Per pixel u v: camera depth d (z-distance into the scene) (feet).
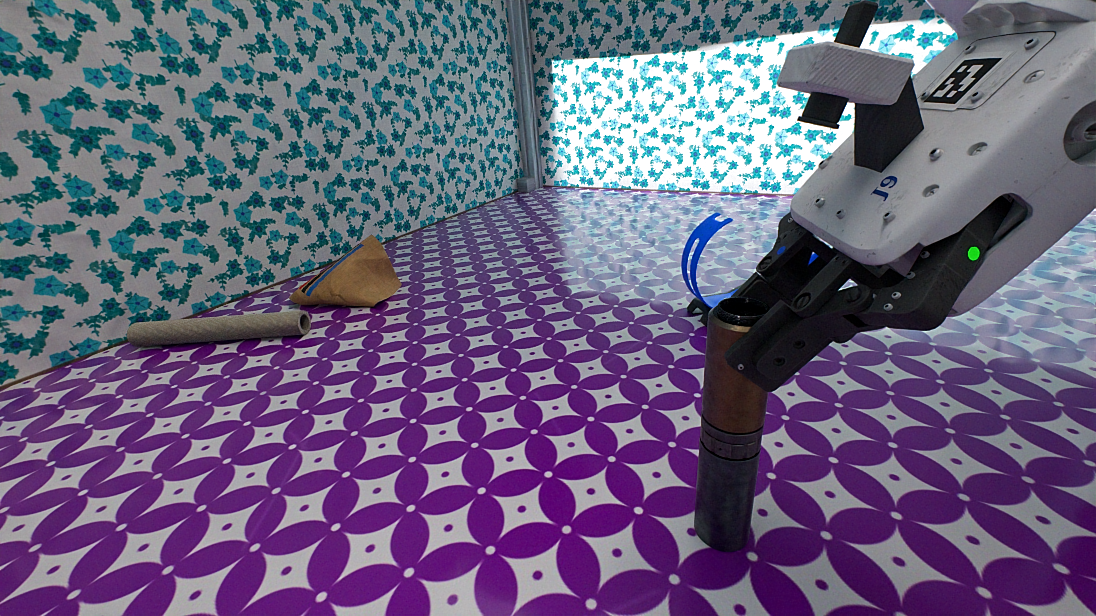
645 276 2.360
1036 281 1.979
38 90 1.815
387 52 3.041
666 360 1.660
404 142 3.262
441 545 1.060
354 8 2.809
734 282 2.209
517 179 4.406
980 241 0.580
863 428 1.287
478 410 1.488
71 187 1.925
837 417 1.333
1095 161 0.546
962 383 1.426
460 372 1.696
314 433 1.453
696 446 1.272
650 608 0.901
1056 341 1.585
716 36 3.362
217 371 1.846
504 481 1.214
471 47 3.663
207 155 2.295
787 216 0.941
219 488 1.278
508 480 1.216
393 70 3.099
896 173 0.646
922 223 0.581
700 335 1.796
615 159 4.105
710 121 3.598
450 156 3.653
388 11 3.003
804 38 3.117
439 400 1.553
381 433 1.426
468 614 0.918
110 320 2.090
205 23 2.212
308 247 2.794
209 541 1.126
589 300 2.158
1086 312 1.733
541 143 4.417
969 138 0.578
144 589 1.030
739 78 3.390
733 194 3.706
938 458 1.176
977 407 1.329
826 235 0.727
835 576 0.931
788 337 0.729
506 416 1.450
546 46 4.024
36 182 1.845
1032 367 1.471
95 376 1.890
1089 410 1.290
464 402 1.532
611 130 4.021
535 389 1.565
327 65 2.723
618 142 4.031
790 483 1.139
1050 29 0.566
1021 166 0.545
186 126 2.208
